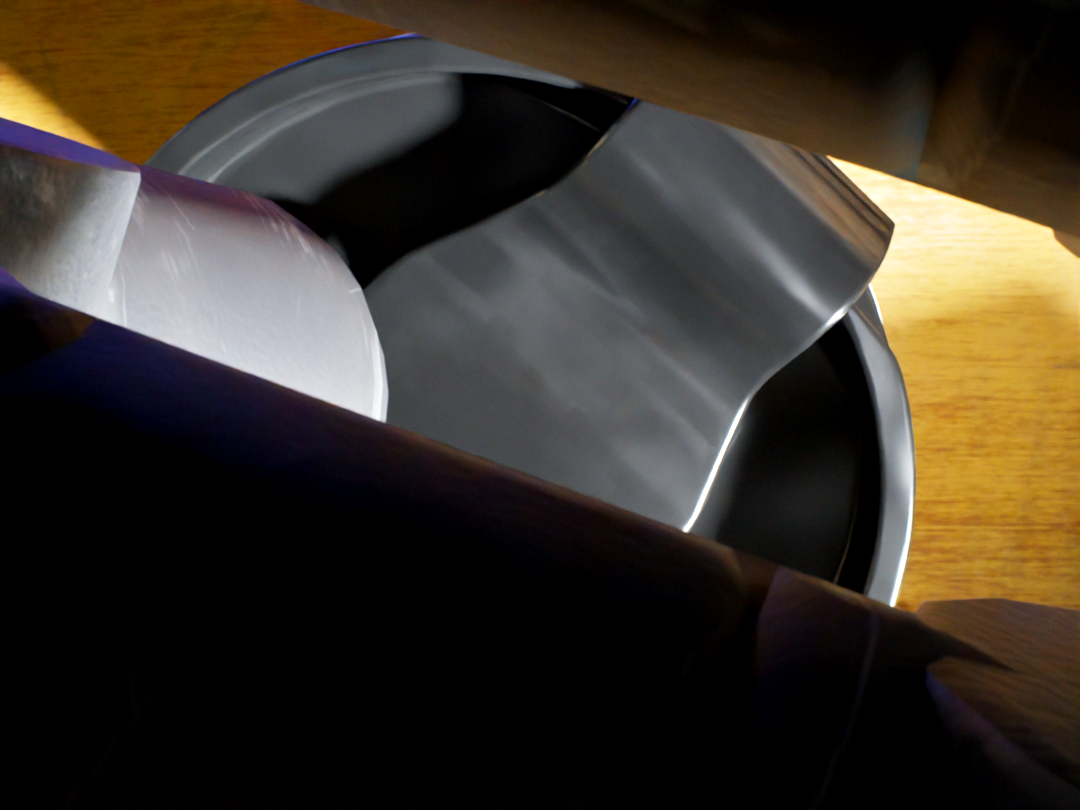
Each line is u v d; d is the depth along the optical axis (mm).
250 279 75
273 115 129
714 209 119
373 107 136
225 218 76
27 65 279
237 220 77
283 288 77
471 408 134
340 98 136
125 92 279
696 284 124
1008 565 282
